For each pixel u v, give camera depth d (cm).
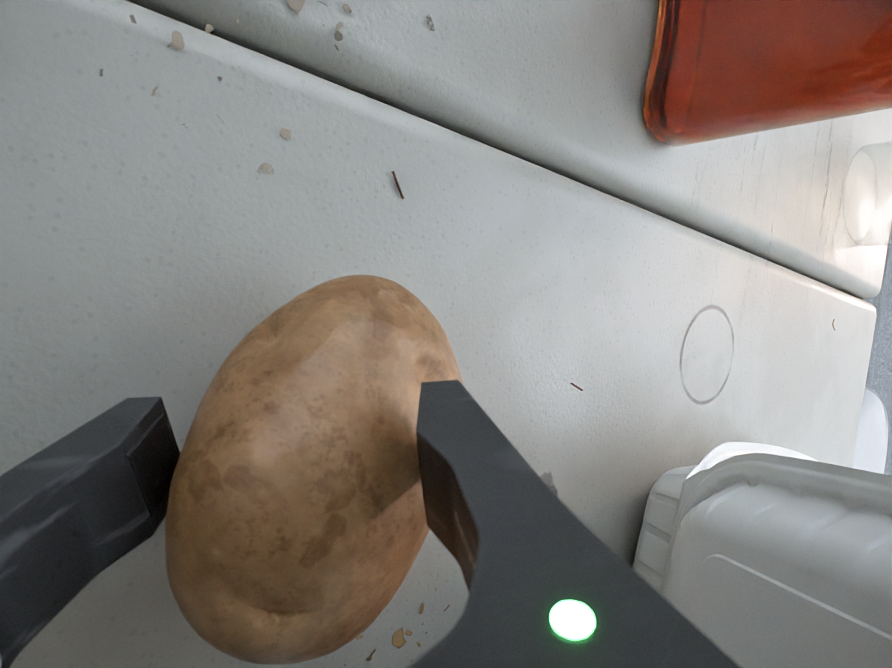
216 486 11.9
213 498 11.9
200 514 11.9
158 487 13.3
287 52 18.0
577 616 7.3
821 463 19.8
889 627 14.5
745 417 36.2
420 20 19.7
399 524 13.4
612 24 25.3
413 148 20.1
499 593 7.8
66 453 11.8
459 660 7.0
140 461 12.7
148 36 15.0
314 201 18.2
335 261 18.8
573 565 8.1
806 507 19.0
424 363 14.8
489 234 22.5
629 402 28.9
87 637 15.7
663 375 30.4
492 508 9.3
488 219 22.4
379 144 19.3
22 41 13.5
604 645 7.0
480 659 7.0
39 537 10.8
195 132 16.0
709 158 30.8
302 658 13.1
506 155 22.9
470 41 21.0
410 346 14.4
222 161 16.5
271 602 12.1
